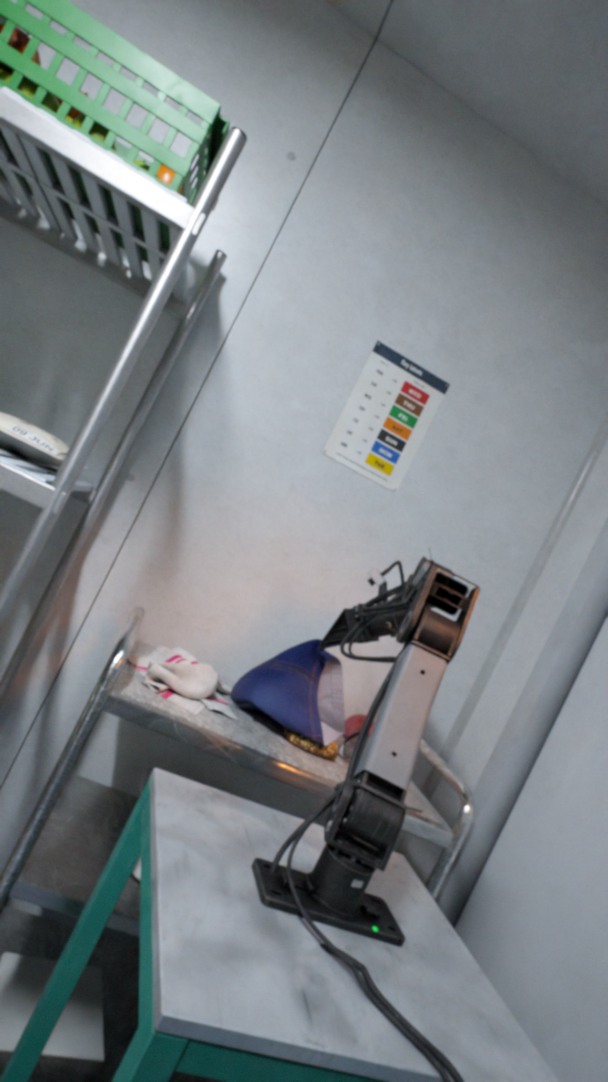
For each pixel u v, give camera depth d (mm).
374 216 1384
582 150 1370
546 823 1215
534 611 1481
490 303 1459
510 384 1488
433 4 1211
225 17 1283
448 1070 536
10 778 1330
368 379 1412
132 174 822
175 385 1328
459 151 1411
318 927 657
